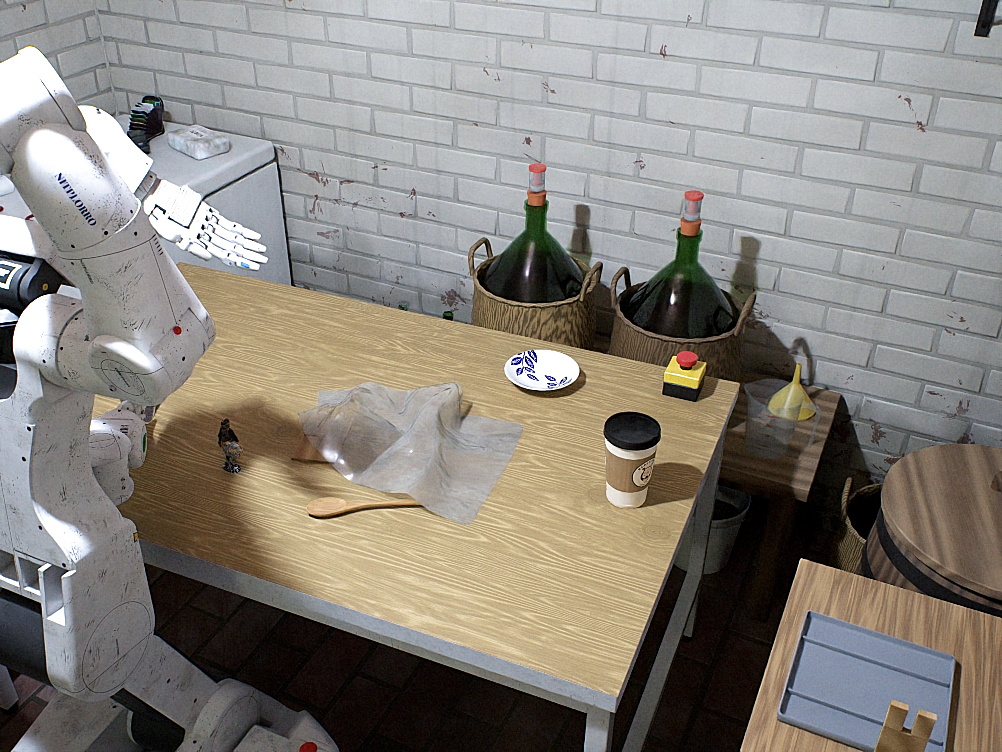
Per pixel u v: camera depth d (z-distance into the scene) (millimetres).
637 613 1463
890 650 1362
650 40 2230
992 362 2254
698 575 2230
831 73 2095
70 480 1246
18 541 1245
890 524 1648
